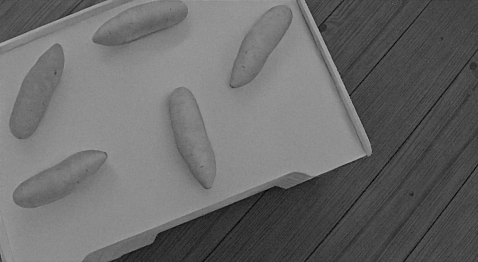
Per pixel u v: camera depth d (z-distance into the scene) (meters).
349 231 0.842
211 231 0.848
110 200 0.476
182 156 0.461
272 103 0.496
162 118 0.495
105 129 0.494
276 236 0.843
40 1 0.965
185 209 0.473
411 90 0.901
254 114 0.494
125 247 0.645
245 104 0.497
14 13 0.960
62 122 0.497
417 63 0.913
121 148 0.489
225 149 0.486
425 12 0.939
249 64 0.471
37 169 0.485
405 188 0.857
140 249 0.843
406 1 0.945
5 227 0.472
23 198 0.447
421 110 0.891
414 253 0.830
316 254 0.834
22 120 0.464
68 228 0.471
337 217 0.848
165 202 0.475
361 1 0.947
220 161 0.483
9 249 0.465
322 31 0.933
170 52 0.512
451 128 0.882
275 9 0.489
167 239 0.846
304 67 0.505
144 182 0.480
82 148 0.490
